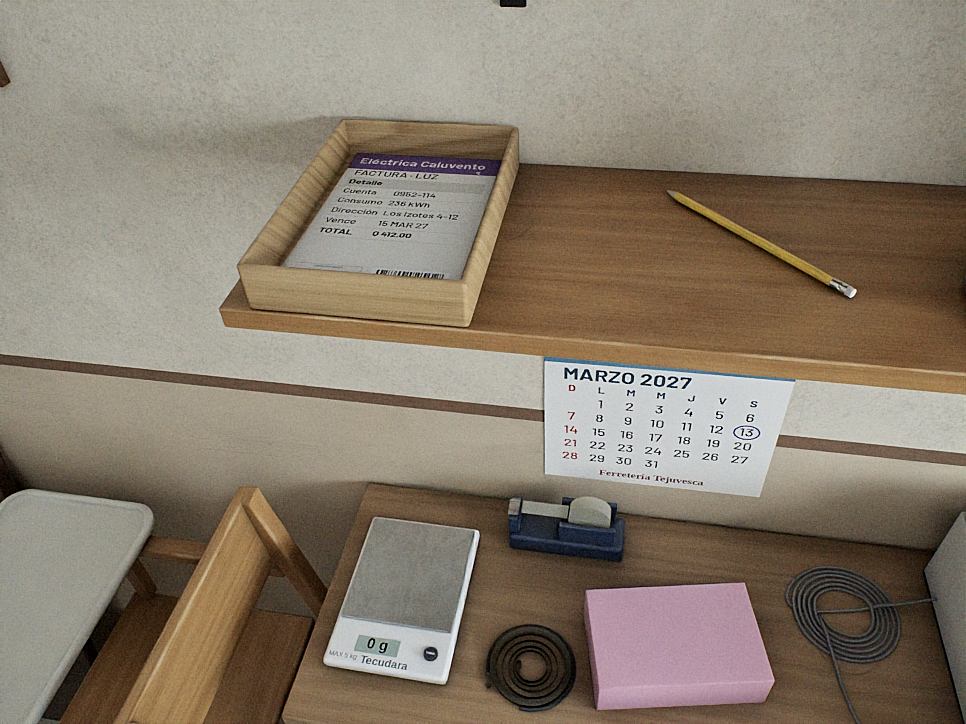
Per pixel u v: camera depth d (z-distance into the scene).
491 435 0.996
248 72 0.707
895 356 0.503
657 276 0.578
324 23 0.663
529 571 0.985
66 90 0.756
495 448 1.013
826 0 0.580
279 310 0.564
